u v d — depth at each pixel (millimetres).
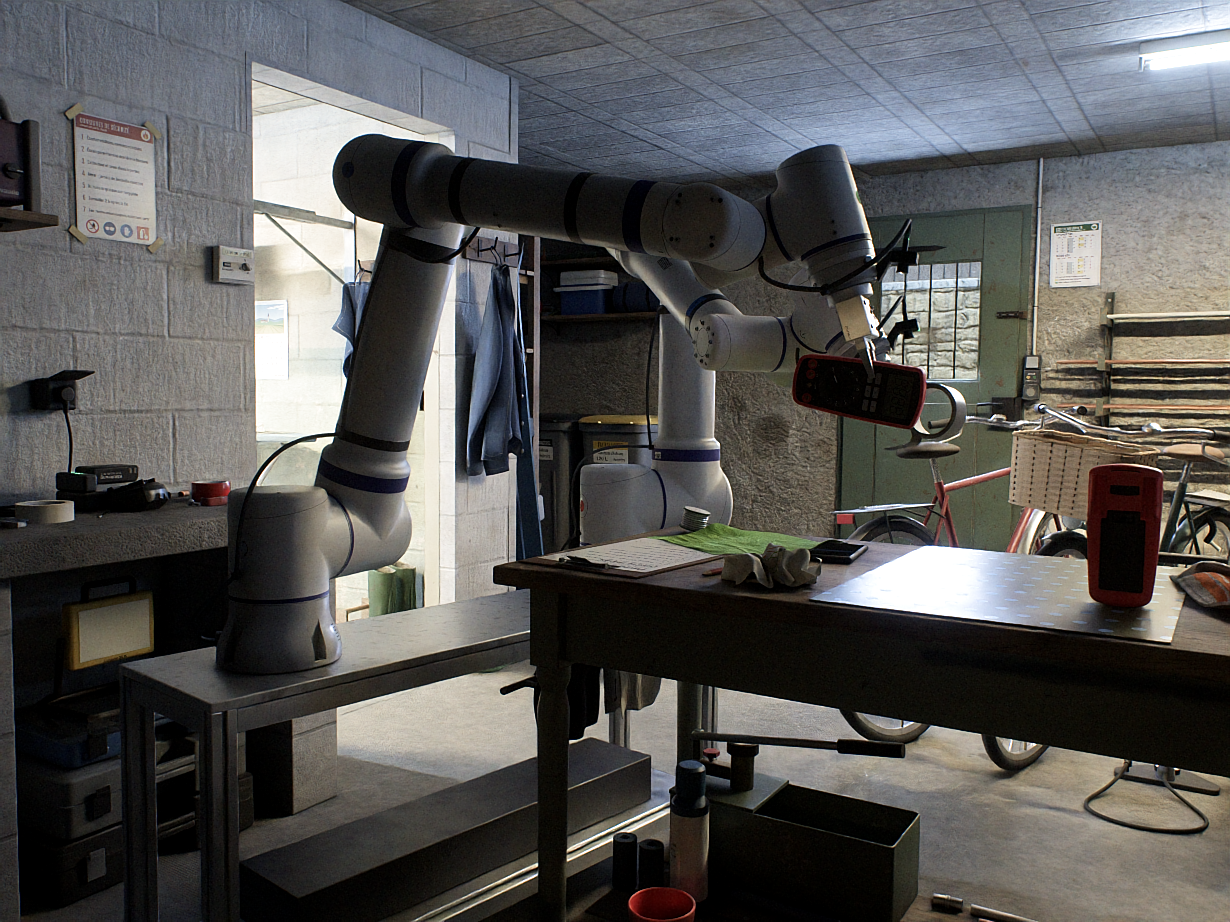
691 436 2309
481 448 3834
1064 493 2783
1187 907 2161
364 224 4322
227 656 1639
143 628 2432
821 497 6010
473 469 3829
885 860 1687
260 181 4644
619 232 1384
